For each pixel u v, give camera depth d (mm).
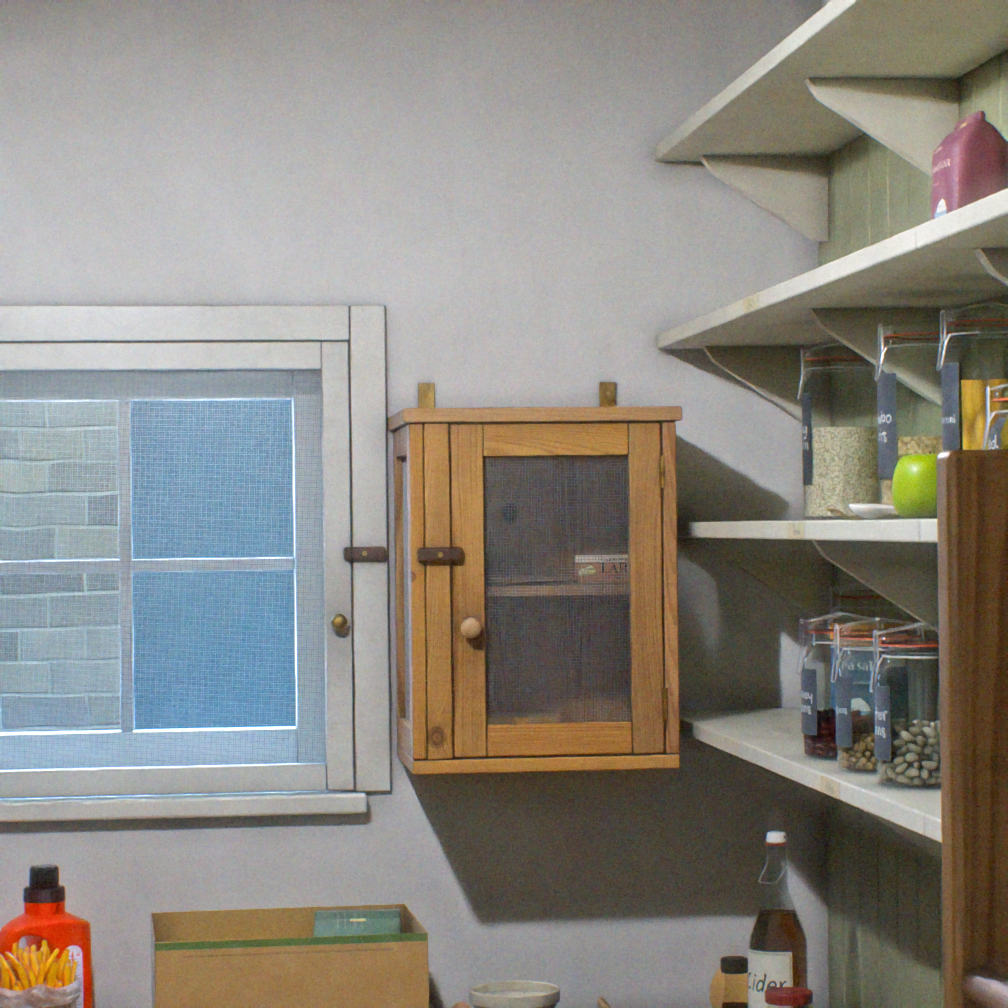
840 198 3797
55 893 3675
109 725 3808
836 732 2921
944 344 2949
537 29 3891
